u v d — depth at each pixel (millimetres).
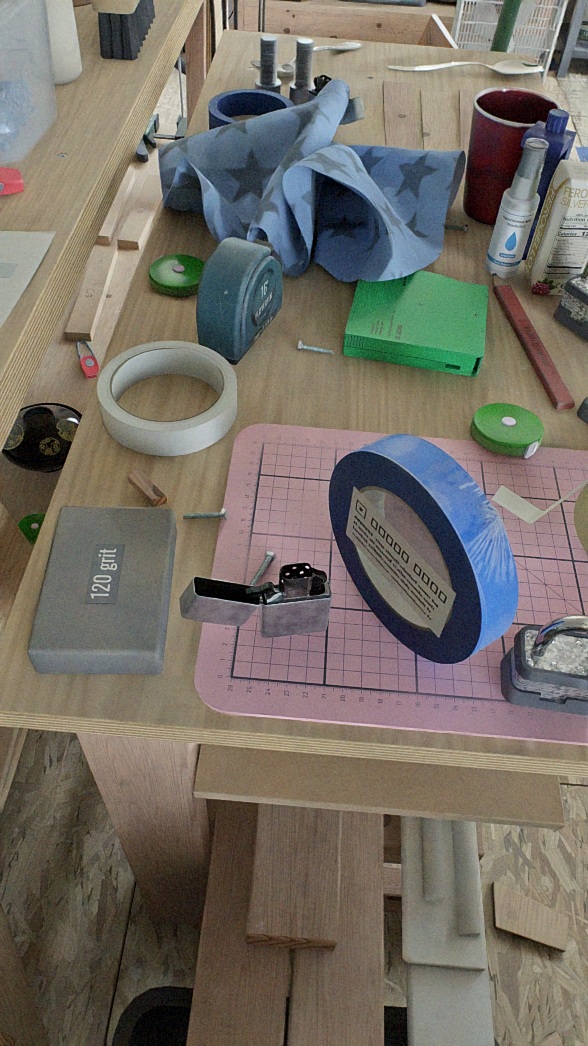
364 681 411
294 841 778
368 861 806
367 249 655
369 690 407
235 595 407
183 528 475
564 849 1144
